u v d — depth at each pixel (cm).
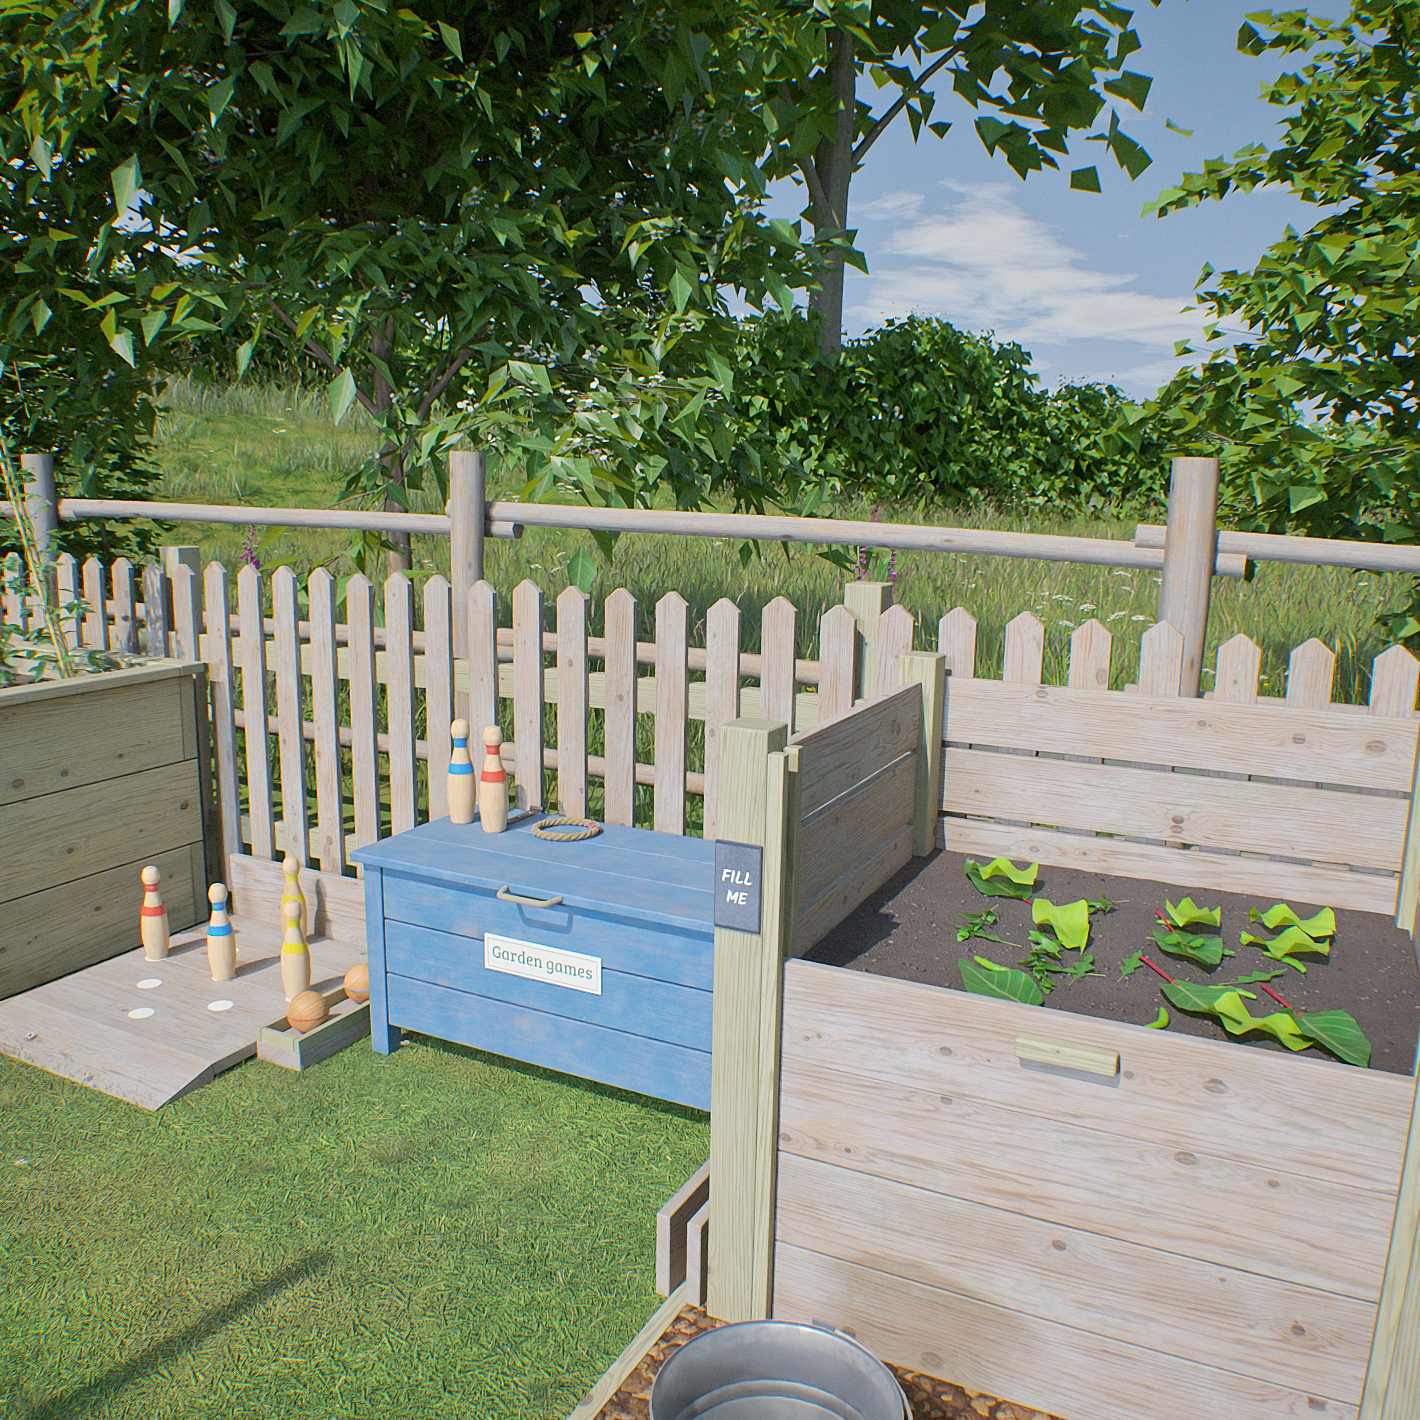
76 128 422.3
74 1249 183.3
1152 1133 142.7
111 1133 217.0
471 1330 168.0
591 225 484.6
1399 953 181.8
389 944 246.1
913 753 225.1
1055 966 175.2
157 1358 160.8
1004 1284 154.4
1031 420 1893.6
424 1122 224.7
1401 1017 159.3
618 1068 225.1
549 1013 231.0
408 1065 246.5
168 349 1975.9
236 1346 163.9
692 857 243.4
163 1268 179.9
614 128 590.3
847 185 1706.2
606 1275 182.0
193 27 368.9
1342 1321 135.9
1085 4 1997.5
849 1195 162.6
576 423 421.3
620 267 586.0
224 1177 204.7
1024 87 1793.1
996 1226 153.7
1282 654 717.3
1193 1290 143.3
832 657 240.1
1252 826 207.1
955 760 229.1
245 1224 191.7
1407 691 195.5
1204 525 262.2
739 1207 167.9
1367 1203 132.8
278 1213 195.0
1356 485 504.4
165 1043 244.8
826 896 187.8
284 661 306.5
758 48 1416.1
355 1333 167.6
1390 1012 160.9
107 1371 157.8
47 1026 253.0
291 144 445.2
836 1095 161.1
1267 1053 136.3
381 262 424.9
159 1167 206.8
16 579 291.6
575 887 224.4
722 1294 171.6
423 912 240.5
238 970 282.2
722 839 159.5
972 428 1896.0
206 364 1891.6
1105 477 1929.5
